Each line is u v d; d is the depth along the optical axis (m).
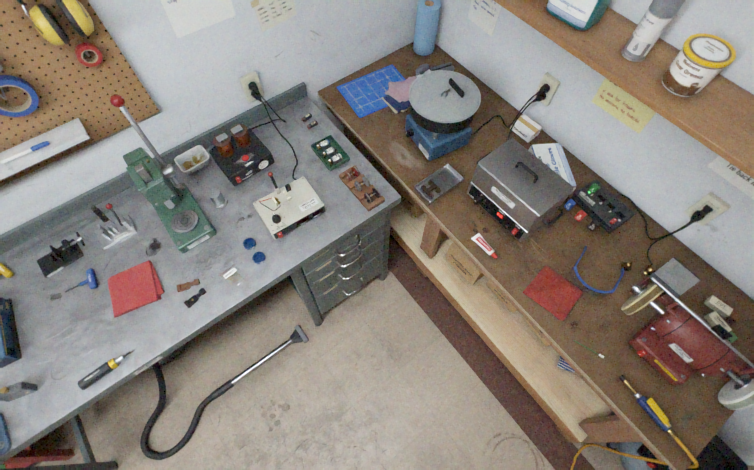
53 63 1.127
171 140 1.572
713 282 1.393
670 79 1.047
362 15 1.705
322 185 1.590
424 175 1.611
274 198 1.471
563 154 1.575
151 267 1.416
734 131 0.999
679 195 1.382
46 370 1.266
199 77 1.453
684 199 1.375
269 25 1.472
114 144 1.438
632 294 1.306
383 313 2.266
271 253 1.453
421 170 1.622
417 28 1.839
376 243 1.802
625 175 1.513
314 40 1.646
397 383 2.091
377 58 1.954
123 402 2.055
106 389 1.246
